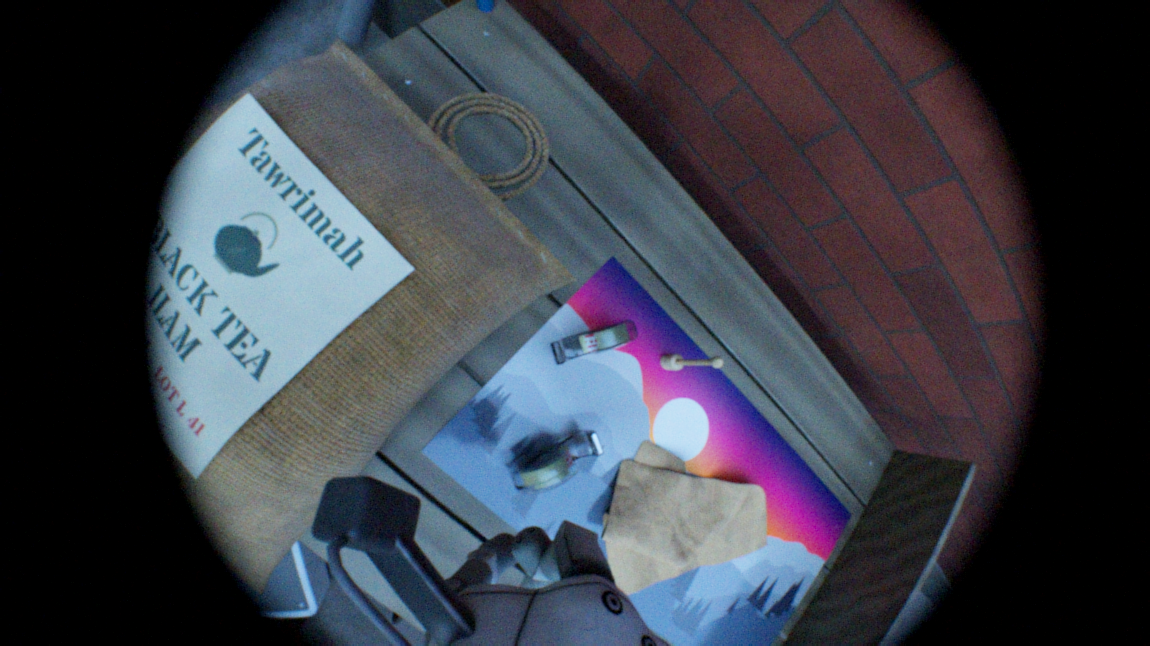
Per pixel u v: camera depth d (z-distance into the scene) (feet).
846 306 2.104
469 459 1.359
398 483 1.278
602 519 1.493
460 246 0.974
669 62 1.731
